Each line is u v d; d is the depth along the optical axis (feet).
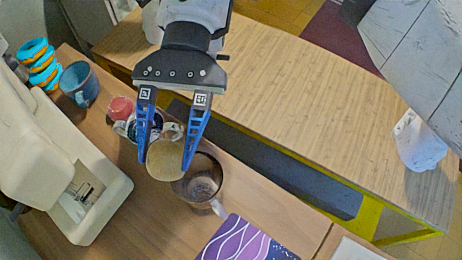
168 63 0.943
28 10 3.236
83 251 1.398
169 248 1.442
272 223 1.514
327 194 3.246
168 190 1.604
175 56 0.943
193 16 0.902
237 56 2.484
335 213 3.337
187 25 0.903
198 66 0.929
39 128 0.871
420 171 1.934
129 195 1.583
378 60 0.547
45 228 1.443
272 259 1.410
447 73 0.371
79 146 1.464
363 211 3.439
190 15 0.899
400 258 3.479
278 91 2.303
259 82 2.345
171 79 0.936
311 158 2.023
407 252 3.513
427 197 1.833
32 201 0.834
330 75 2.397
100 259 1.385
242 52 2.509
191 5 0.861
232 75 2.379
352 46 5.554
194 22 0.914
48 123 1.539
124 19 2.796
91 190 1.339
